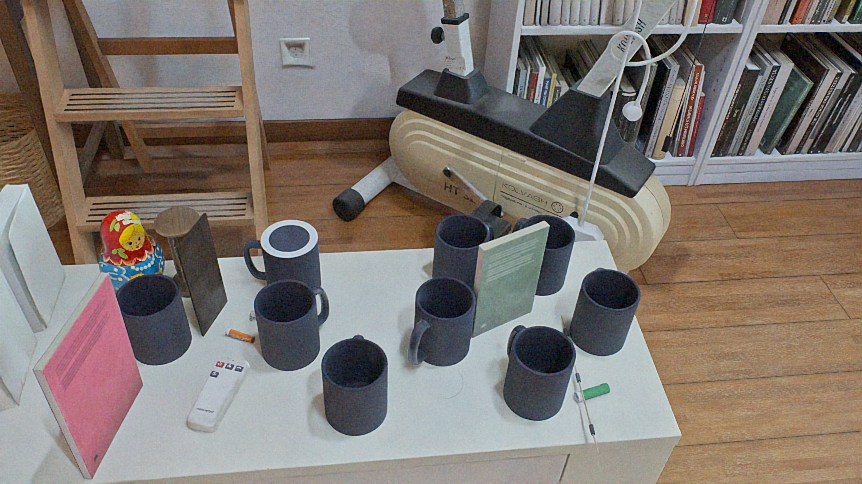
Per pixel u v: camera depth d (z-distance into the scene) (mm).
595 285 1040
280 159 2144
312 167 2122
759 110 1998
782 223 2034
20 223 946
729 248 1944
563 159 1604
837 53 2029
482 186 1762
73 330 757
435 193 1892
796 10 1801
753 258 1918
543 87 1870
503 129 1652
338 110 2171
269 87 2091
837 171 2180
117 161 2098
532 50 1894
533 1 1704
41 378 718
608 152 1572
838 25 1836
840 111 2035
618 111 1957
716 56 1943
